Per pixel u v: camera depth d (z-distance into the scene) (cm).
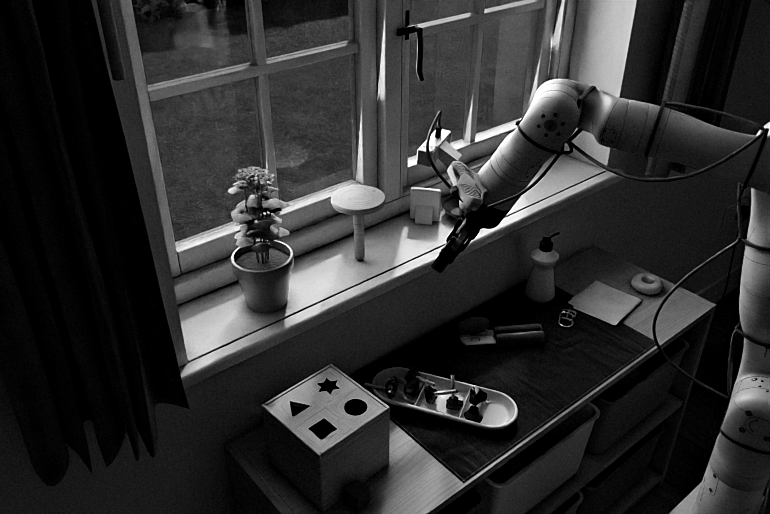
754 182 94.4
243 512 141.5
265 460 133.1
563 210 184.1
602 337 163.4
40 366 95.5
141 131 102.1
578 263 189.8
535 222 178.0
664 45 182.7
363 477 128.0
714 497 122.7
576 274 185.4
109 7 76.2
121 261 102.2
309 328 136.1
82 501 122.7
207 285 141.1
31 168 80.9
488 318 169.5
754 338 109.9
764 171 93.0
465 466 131.7
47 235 85.4
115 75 79.7
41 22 78.9
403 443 136.6
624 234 211.6
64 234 90.9
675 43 169.6
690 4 164.3
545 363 155.9
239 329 132.4
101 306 91.2
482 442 136.7
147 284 103.1
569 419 167.5
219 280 142.5
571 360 156.7
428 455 134.1
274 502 125.1
